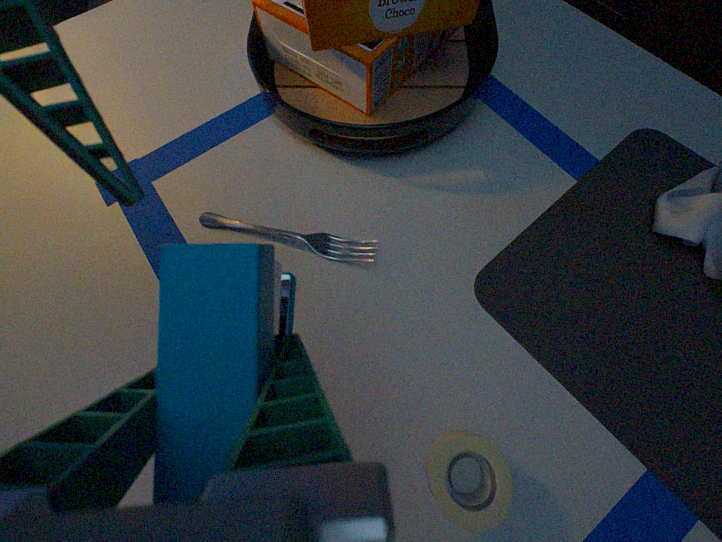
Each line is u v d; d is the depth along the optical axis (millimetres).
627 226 283
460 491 218
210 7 423
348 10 248
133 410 71
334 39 266
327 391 244
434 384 244
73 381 253
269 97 295
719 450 219
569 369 241
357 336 259
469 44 361
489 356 250
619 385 236
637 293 261
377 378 247
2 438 239
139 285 281
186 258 79
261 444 61
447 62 346
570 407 235
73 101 67
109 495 61
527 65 366
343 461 53
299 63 327
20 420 243
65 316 272
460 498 201
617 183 300
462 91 330
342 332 260
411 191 308
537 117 337
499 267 273
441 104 324
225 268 78
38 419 243
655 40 505
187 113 355
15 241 301
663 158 309
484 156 321
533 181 308
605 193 296
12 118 360
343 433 233
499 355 250
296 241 292
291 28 295
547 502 215
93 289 281
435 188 309
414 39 300
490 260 280
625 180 301
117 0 435
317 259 285
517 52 375
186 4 427
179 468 76
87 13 427
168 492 76
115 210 310
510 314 258
